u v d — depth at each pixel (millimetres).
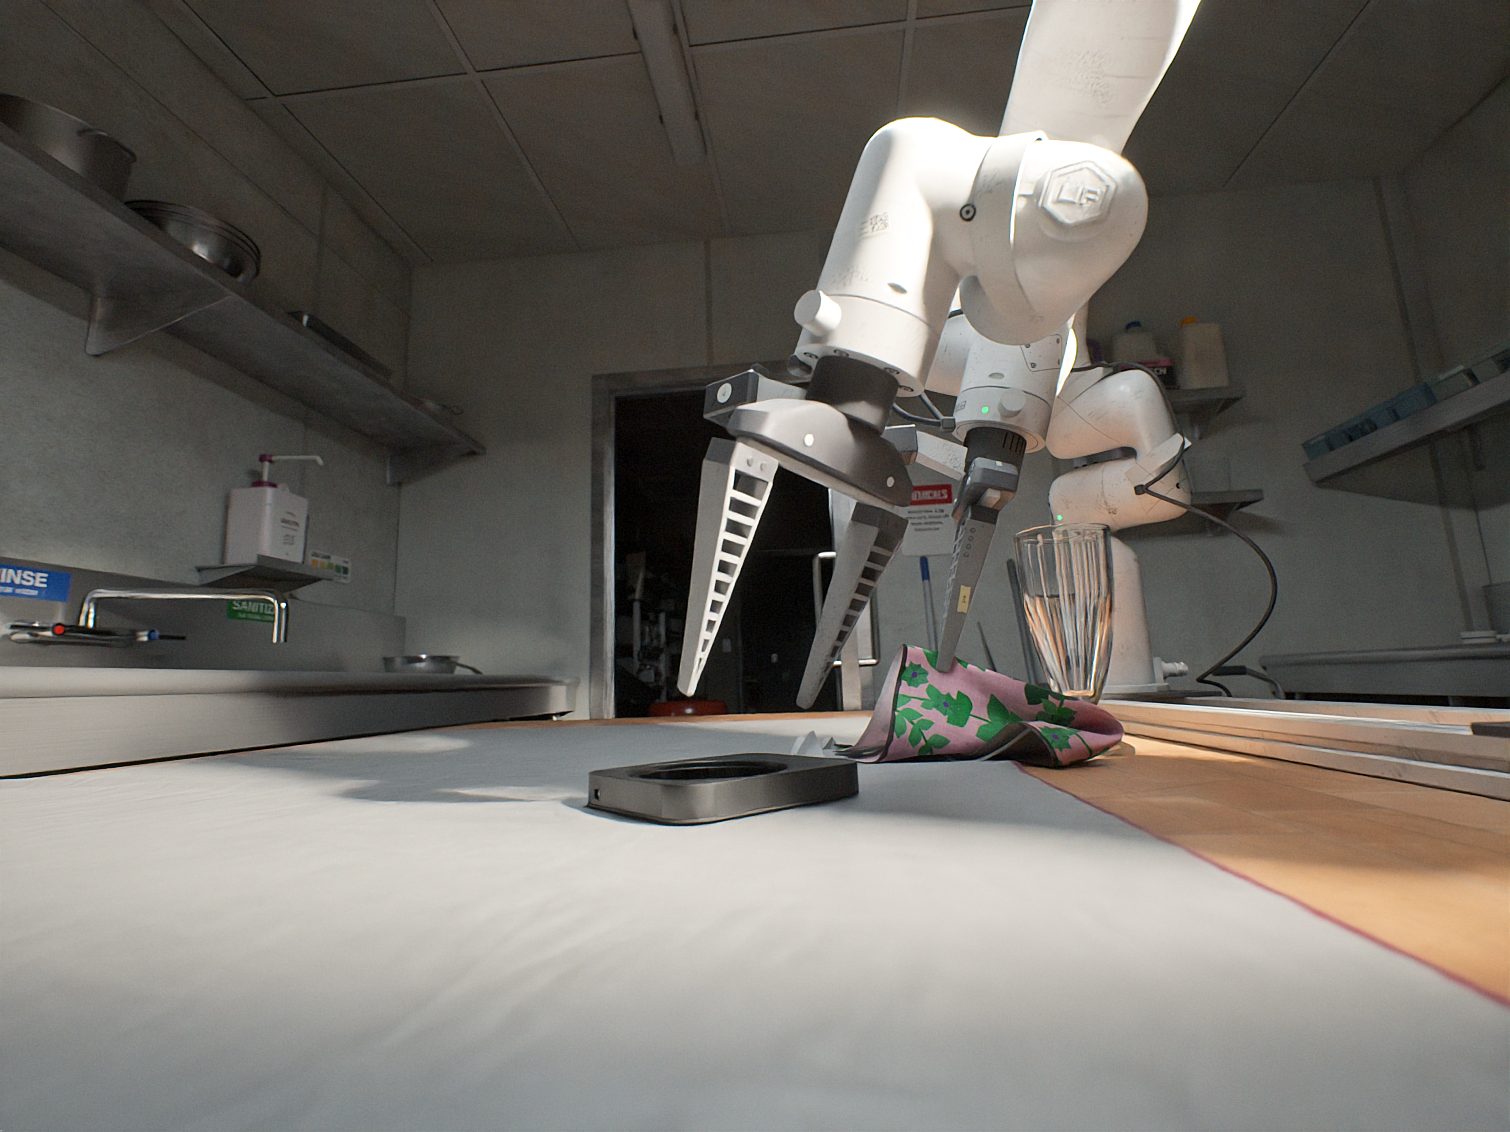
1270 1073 118
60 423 1582
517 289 2936
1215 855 259
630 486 6201
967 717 556
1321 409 2526
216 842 342
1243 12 1966
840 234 399
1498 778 340
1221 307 2624
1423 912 193
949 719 552
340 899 238
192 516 1900
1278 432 2527
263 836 353
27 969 184
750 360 2778
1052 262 361
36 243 1472
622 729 1150
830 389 395
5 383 1479
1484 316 2348
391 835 344
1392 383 2516
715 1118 111
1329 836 281
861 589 460
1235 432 2542
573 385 2837
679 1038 136
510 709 2075
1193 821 317
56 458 1570
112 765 990
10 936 212
